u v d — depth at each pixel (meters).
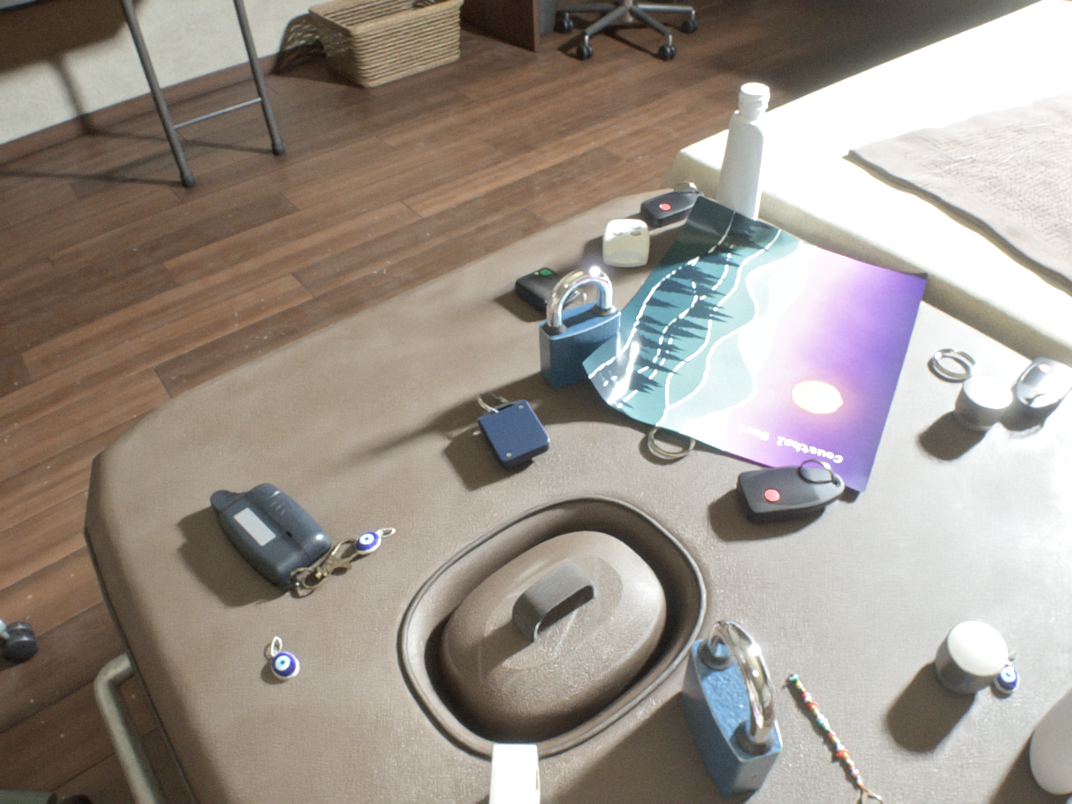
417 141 2.132
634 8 2.517
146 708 0.979
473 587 0.480
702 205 0.696
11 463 1.308
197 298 1.636
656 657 0.459
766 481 0.481
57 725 0.962
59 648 1.045
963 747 0.369
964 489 0.487
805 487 0.476
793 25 2.684
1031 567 0.442
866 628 0.422
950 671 0.383
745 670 0.317
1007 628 0.415
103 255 1.782
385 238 1.776
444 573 0.467
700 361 0.585
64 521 1.211
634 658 0.429
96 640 1.054
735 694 0.349
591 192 1.887
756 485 0.479
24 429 1.369
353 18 2.539
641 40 2.619
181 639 0.437
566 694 0.409
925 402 0.545
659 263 0.682
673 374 0.576
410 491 0.508
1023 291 0.626
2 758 0.930
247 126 2.259
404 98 2.350
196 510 0.504
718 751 0.348
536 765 0.343
